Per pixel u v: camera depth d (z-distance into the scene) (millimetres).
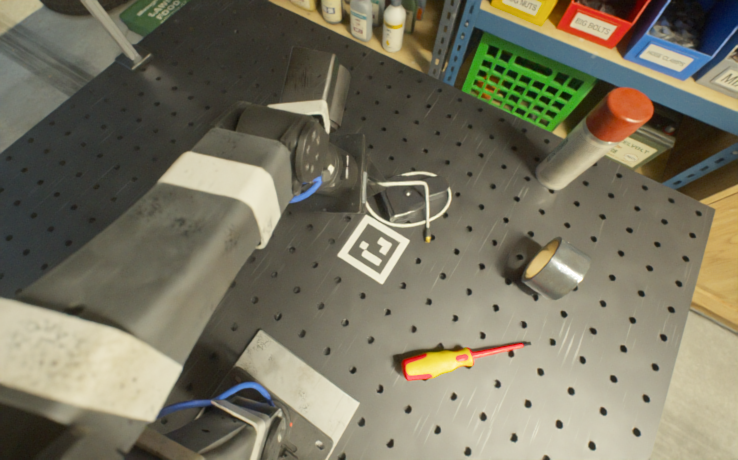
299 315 534
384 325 528
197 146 202
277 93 707
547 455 465
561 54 799
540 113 1011
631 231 591
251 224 184
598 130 471
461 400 488
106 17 644
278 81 719
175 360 140
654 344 517
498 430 474
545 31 786
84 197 614
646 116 436
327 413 472
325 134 276
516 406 485
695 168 840
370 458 461
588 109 1097
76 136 665
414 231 588
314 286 551
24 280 555
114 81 720
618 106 442
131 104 696
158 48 757
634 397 489
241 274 559
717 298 1111
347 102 697
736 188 772
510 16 805
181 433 235
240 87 713
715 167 810
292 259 569
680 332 524
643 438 470
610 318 532
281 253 573
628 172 633
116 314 121
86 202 610
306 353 512
